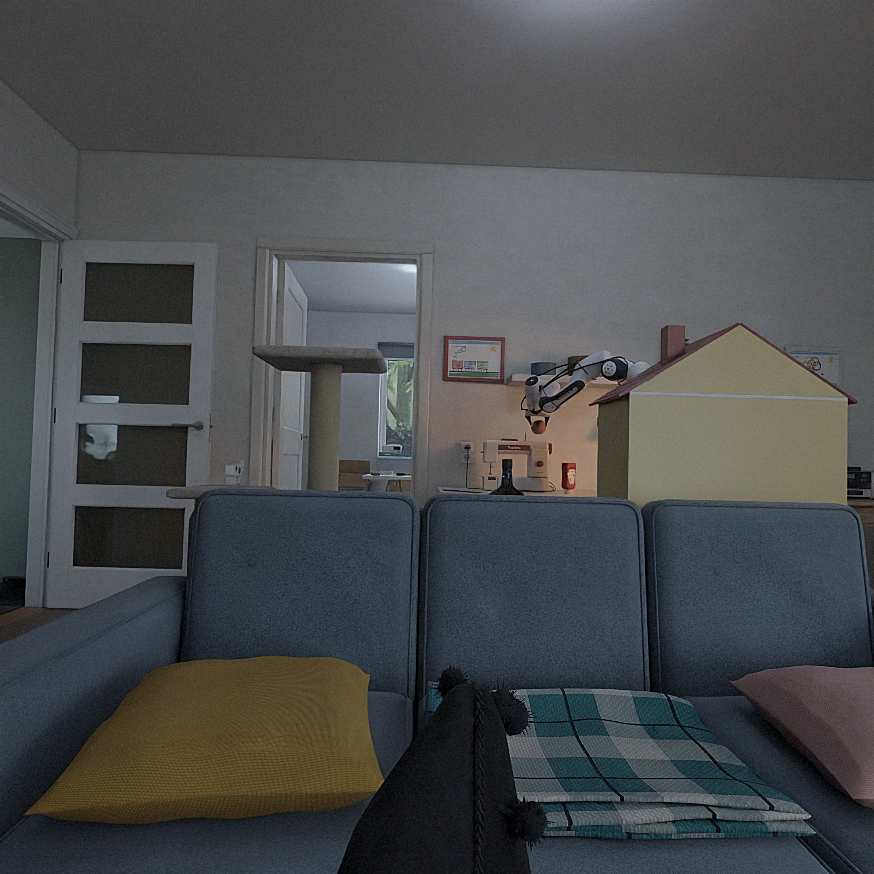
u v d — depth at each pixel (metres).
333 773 0.764
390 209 3.656
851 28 2.458
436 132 3.320
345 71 2.816
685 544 1.384
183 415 3.446
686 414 1.632
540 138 3.354
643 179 3.705
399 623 1.339
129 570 3.423
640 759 0.922
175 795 0.731
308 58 2.731
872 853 0.752
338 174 3.654
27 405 3.602
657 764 0.908
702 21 2.441
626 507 1.418
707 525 1.395
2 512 3.580
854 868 0.738
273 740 0.782
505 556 1.360
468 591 1.351
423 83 2.891
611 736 0.993
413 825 0.131
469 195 3.672
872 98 2.916
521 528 1.377
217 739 0.775
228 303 3.613
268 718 0.816
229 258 3.621
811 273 3.717
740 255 3.708
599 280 3.679
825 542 1.396
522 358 3.652
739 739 1.059
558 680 1.312
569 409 3.650
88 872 0.684
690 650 1.337
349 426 7.401
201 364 3.454
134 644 1.132
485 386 3.640
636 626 1.357
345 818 0.789
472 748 0.140
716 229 3.708
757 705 1.085
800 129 3.198
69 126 3.357
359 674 1.085
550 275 3.671
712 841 0.757
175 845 0.726
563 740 0.979
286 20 2.497
